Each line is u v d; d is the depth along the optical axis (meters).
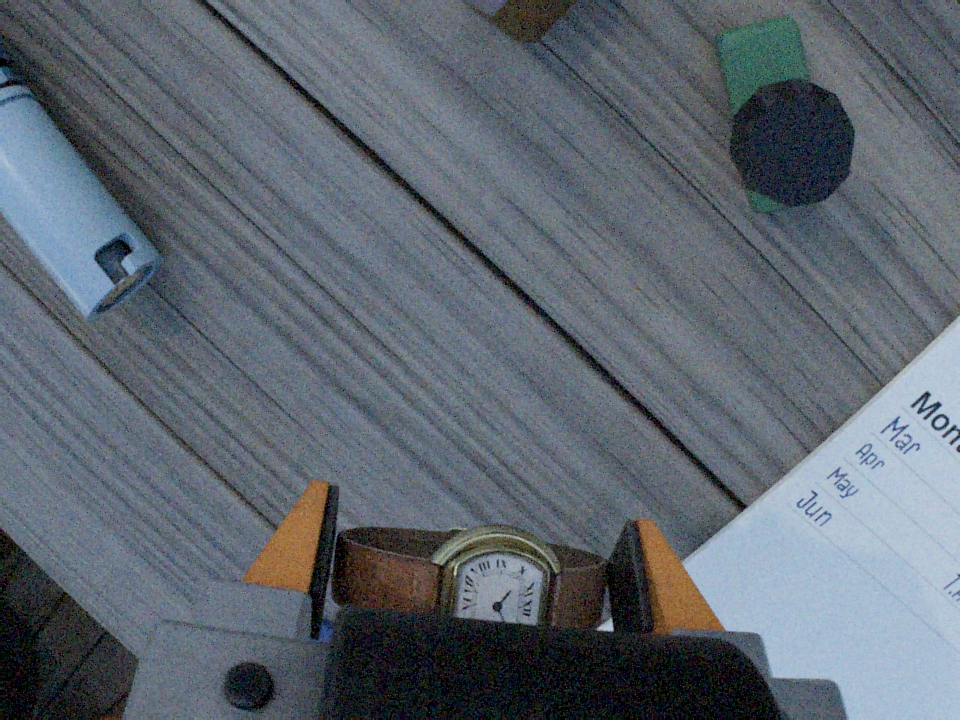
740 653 0.087
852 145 0.142
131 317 0.307
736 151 0.157
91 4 0.258
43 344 0.329
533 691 0.076
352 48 0.237
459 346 0.266
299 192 0.262
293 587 0.126
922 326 0.216
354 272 0.268
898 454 0.229
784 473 0.247
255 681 0.092
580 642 0.086
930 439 0.223
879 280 0.215
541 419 0.268
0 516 0.391
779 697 0.101
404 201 0.252
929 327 0.215
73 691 2.025
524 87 0.226
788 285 0.224
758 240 0.222
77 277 0.260
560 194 0.235
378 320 0.272
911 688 0.259
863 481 0.236
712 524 0.263
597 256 0.239
